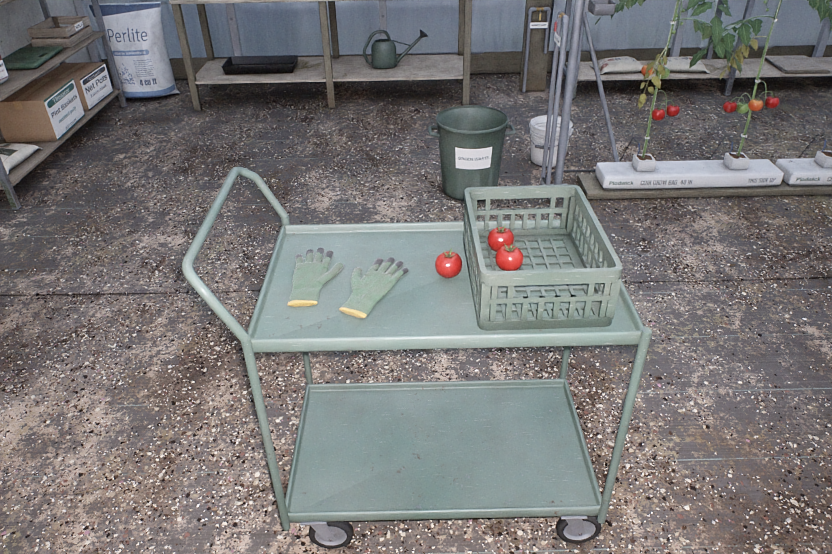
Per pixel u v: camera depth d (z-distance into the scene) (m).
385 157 4.065
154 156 4.131
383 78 4.706
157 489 2.002
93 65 4.593
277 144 4.265
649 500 1.943
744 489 1.970
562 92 5.047
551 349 2.521
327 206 3.533
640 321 1.384
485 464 1.844
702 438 2.139
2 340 2.616
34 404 2.314
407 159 4.035
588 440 2.139
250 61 5.030
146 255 3.140
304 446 1.909
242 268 3.031
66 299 2.848
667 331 2.602
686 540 1.831
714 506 1.922
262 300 1.475
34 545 1.848
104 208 3.552
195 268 3.037
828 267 2.963
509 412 2.010
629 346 2.529
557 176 3.585
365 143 4.257
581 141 4.232
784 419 2.203
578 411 2.247
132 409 2.287
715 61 5.168
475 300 1.453
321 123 4.570
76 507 1.952
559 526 1.782
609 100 4.878
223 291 2.882
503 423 1.972
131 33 4.784
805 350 2.494
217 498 1.971
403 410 2.023
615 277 1.333
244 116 4.709
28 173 3.945
